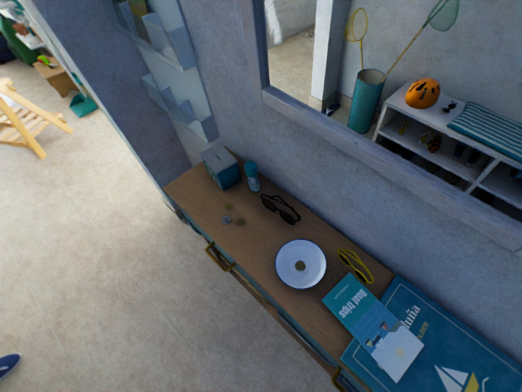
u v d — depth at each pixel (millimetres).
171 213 1725
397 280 643
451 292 593
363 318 592
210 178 853
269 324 1350
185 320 1359
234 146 926
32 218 1699
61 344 1294
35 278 1479
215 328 1338
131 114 1104
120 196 1801
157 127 1227
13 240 1611
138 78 1047
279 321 1194
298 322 613
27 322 1350
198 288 1452
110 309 1388
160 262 1535
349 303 610
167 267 1519
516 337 538
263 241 727
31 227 1662
